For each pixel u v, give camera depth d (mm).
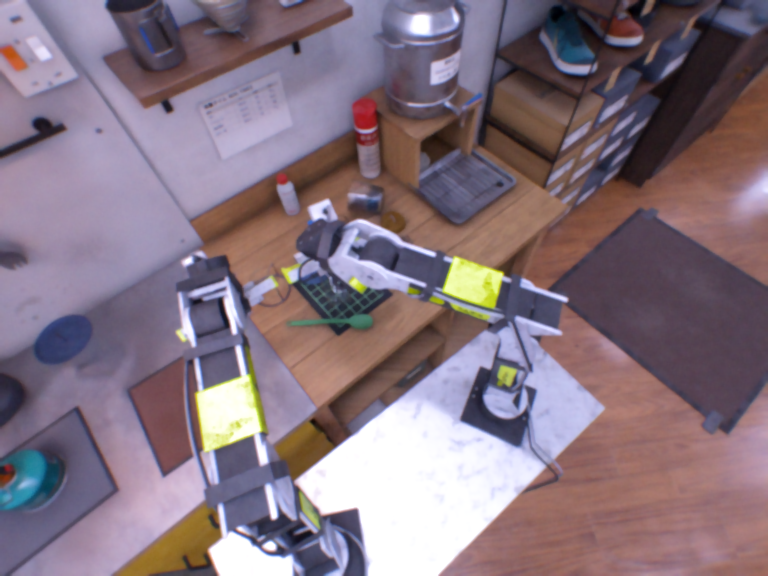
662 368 1789
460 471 890
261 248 1138
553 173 1622
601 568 1429
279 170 1170
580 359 1826
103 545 779
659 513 1509
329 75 1072
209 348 533
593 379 1777
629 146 2119
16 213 796
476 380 978
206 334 558
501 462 896
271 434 876
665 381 1758
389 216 1161
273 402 912
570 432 925
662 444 1632
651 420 1681
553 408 953
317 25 781
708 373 1771
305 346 980
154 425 891
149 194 949
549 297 577
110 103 789
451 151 1285
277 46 756
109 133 811
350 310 1024
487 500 859
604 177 2191
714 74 1770
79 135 780
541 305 570
